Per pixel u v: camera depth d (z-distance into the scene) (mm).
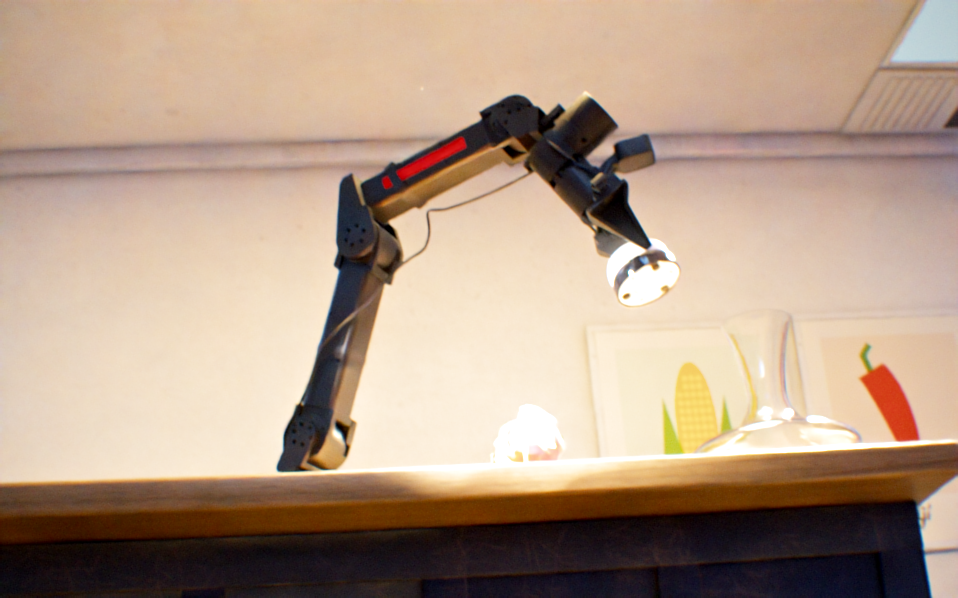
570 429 3917
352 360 1892
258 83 3854
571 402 3948
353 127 4097
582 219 1838
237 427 3840
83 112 3914
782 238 4202
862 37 3852
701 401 3966
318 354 1885
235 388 3882
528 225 4148
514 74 3907
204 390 3873
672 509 1703
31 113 3896
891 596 1703
